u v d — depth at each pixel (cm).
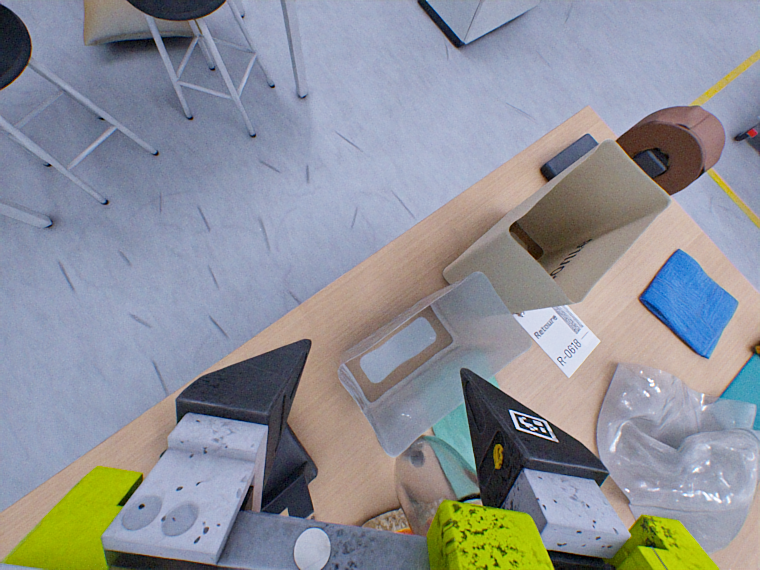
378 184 136.7
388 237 131.8
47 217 113.8
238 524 6.6
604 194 31.6
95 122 126.3
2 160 118.3
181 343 112.2
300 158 134.6
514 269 27.1
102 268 114.4
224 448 7.4
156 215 121.2
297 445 32.6
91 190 112.1
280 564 6.1
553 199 37.0
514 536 6.3
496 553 5.9
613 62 172.4
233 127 133.8
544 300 26.3
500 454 9.8
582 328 41.7
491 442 10.4
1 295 108.1
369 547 6.7
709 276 46.4
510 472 9.0
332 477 34.0
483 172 145.2
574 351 40.8
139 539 5.7
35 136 121.9
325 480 33.8
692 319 43.4
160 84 133.8
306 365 36.2
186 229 121.5
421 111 148.3
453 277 38.0
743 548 38.1
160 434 32.8
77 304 110.6
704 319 43.7
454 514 6.4
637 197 29.4
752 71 185.9
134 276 115.2
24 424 100.8
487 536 6.2
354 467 34.5
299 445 32.8
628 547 8.1
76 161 103.6
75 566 6.0
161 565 5.9
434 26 161.3
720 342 44.1
